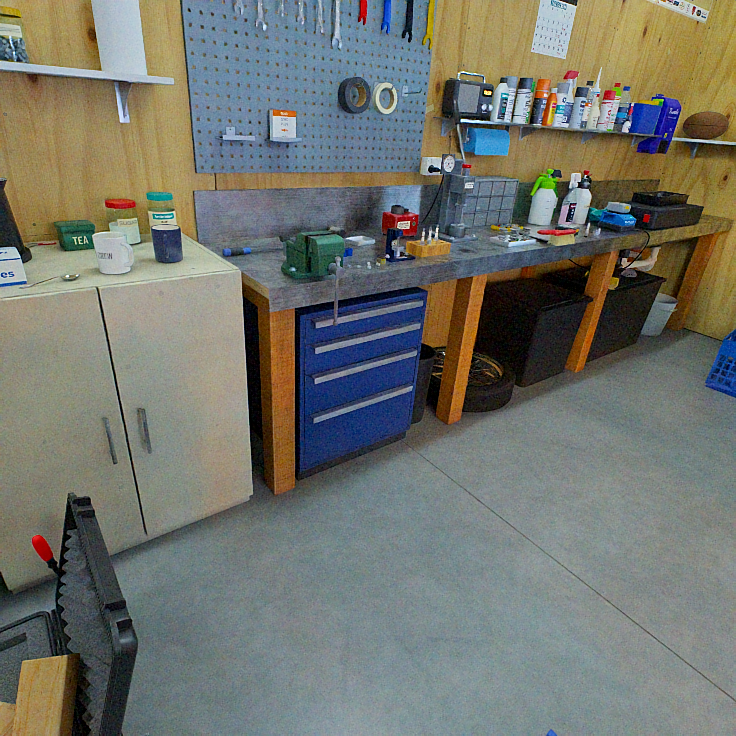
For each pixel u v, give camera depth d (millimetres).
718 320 3651
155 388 1411
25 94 1393
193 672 1283
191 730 1164
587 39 2664
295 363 1734
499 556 1698
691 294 3658
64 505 1391
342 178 2116
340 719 1207
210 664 1304
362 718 1212
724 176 3418
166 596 1475
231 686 1259
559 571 1658
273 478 1853
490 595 1555
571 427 2467
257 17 1648
